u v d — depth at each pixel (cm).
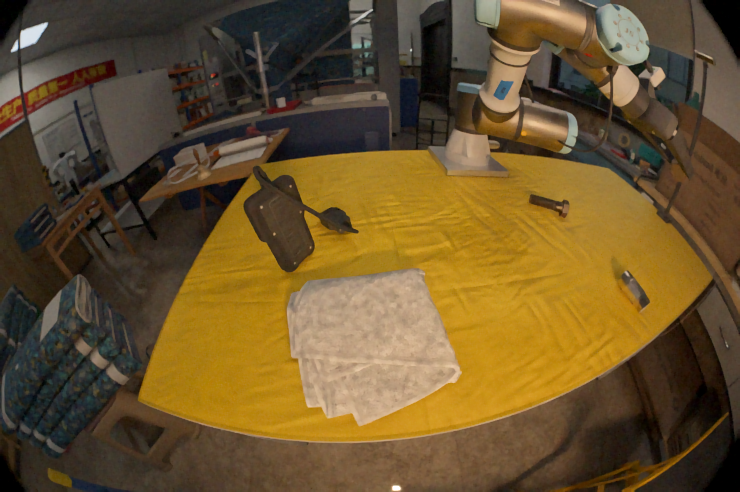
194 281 34.2
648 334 18.9
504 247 36.4
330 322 24.9
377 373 21.6
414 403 20.7
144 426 64.1
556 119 25.9
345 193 51.3
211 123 153.6
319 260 36.6
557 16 9.6
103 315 45.3
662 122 10.8
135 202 148.9
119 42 224.2
